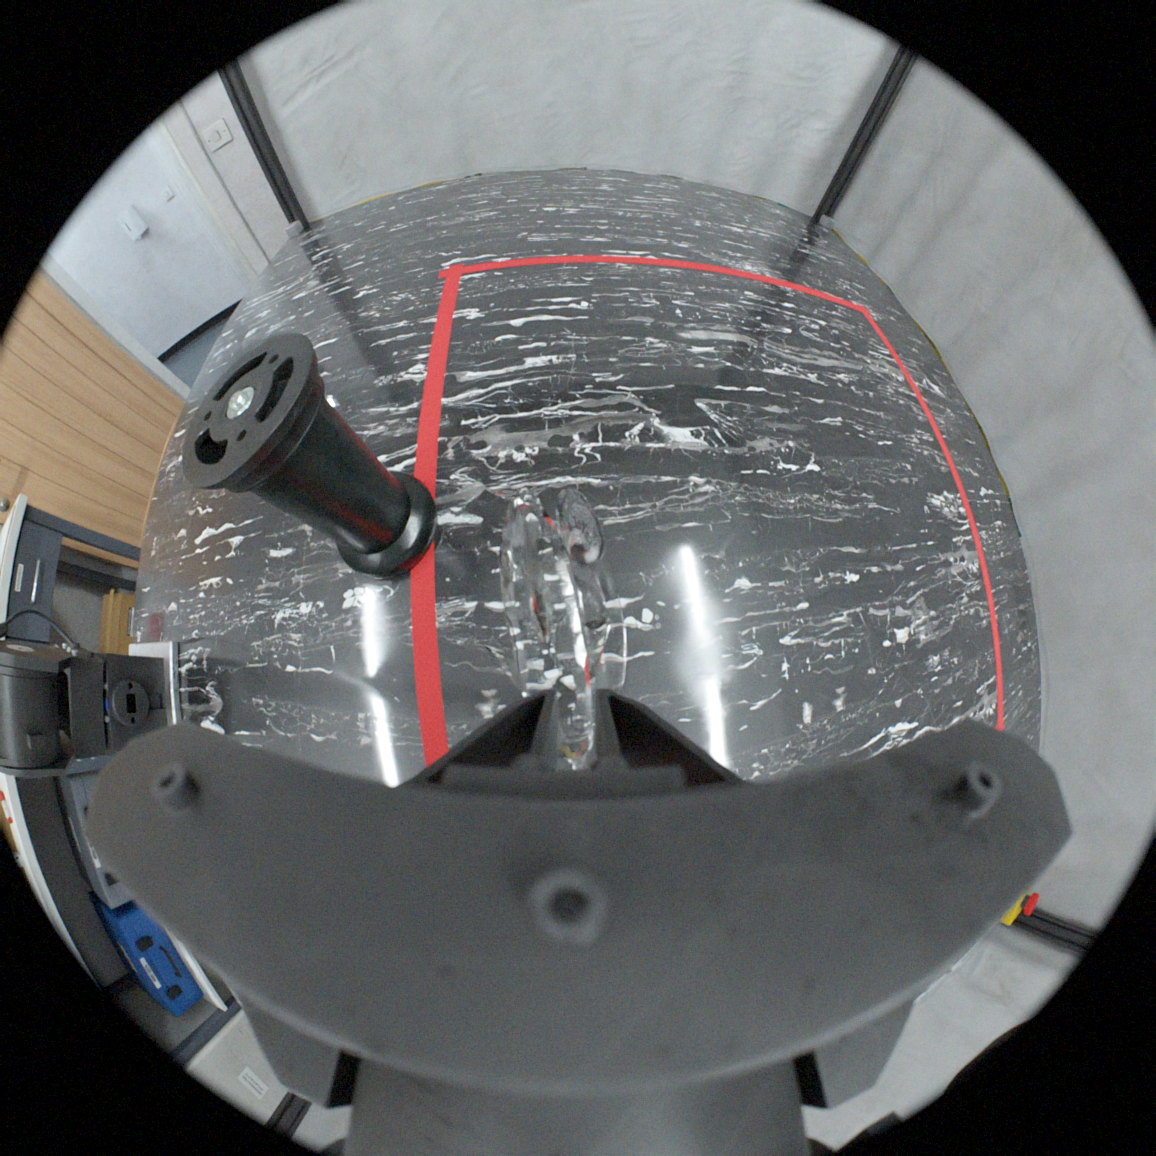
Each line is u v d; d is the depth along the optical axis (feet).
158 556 0.666
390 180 1.103
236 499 0.724
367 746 0.629
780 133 0.827
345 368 0.828
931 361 1.095
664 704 0.685
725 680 0.701
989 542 0.861
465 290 0.916
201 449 0.265
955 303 0.872
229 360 0.847
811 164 0.997
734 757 0.667
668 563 0.747
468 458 0.774
